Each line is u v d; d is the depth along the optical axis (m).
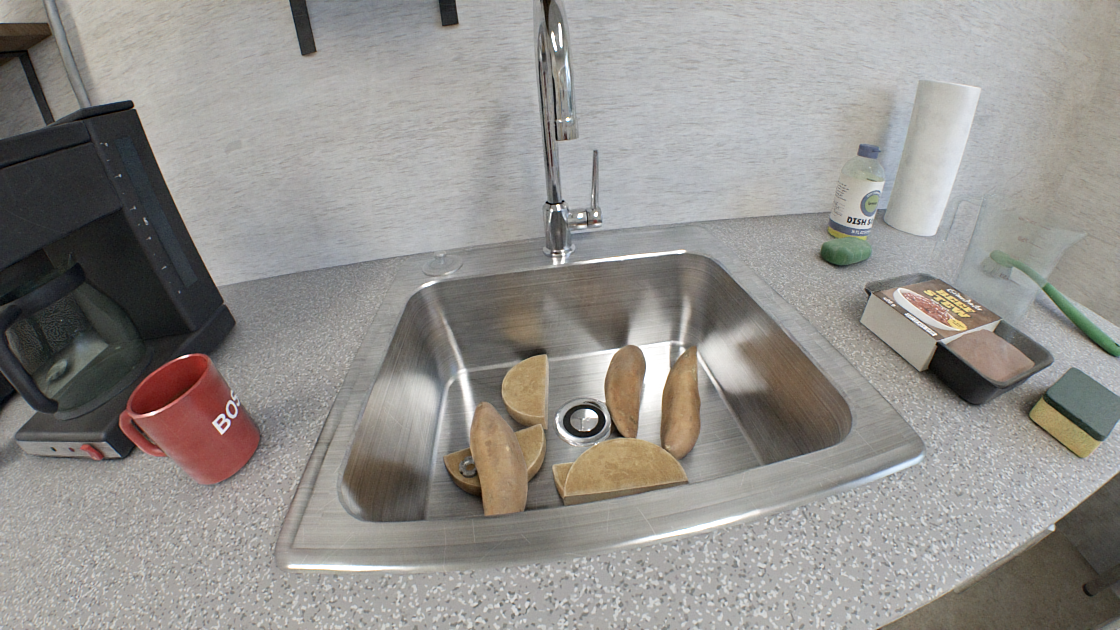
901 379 0.316
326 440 0.311
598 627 0.187
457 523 0.247
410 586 0.211
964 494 0.209
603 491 0.381
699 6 0.491
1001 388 0.240
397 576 0.216
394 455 0.387
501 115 0.554
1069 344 0.308
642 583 0.207
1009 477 0.208
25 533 0.196
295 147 0.531
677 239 0.617
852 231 0.563
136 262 0.344
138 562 0.201
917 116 0.523
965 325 0.308
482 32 0.486
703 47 0.525
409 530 0.242
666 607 0.193
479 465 0.403
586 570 0.217
